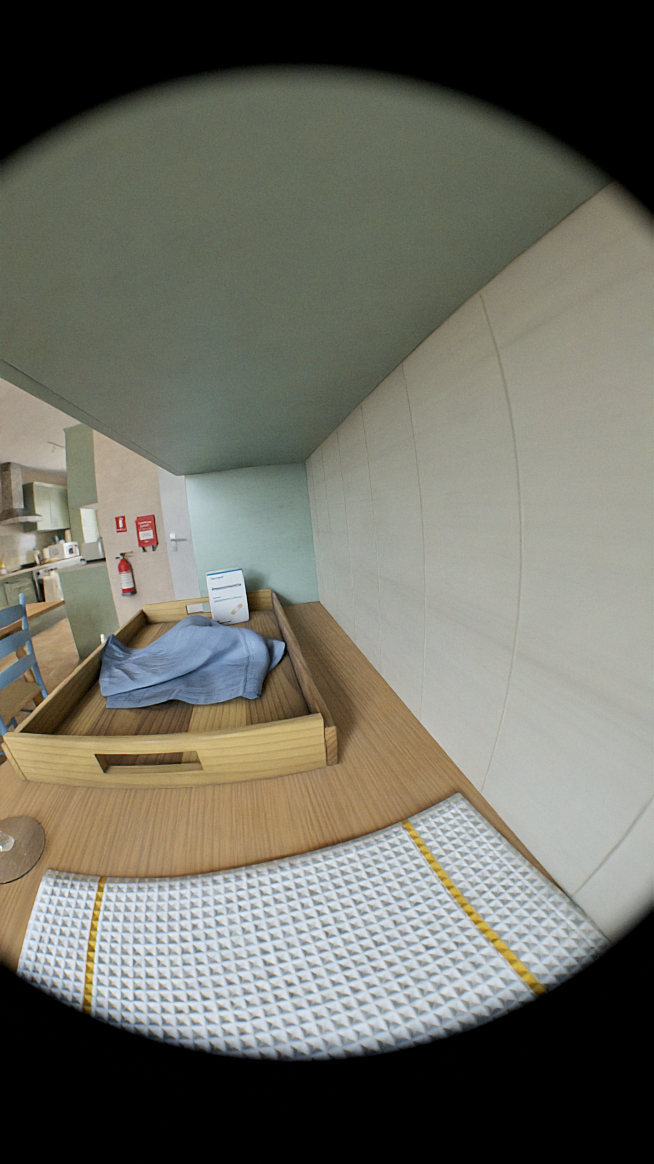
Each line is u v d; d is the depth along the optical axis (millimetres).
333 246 87
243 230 74
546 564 114
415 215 65
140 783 191
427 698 240
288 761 209
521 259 74
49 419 2335
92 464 2236
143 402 224
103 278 80
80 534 4630
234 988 52
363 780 197
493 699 154
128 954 59
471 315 120
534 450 110
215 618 556
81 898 85
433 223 68
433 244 80
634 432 60
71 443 2171
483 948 54
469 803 149
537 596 121
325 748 213
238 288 111
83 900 84
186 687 333
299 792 192
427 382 180
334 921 89
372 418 282
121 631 480
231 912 96
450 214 61
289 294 120
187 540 2302
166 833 151
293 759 209
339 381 241
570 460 92
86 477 2243
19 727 193
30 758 171
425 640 240
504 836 116
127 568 2285
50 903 73
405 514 251
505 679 144
